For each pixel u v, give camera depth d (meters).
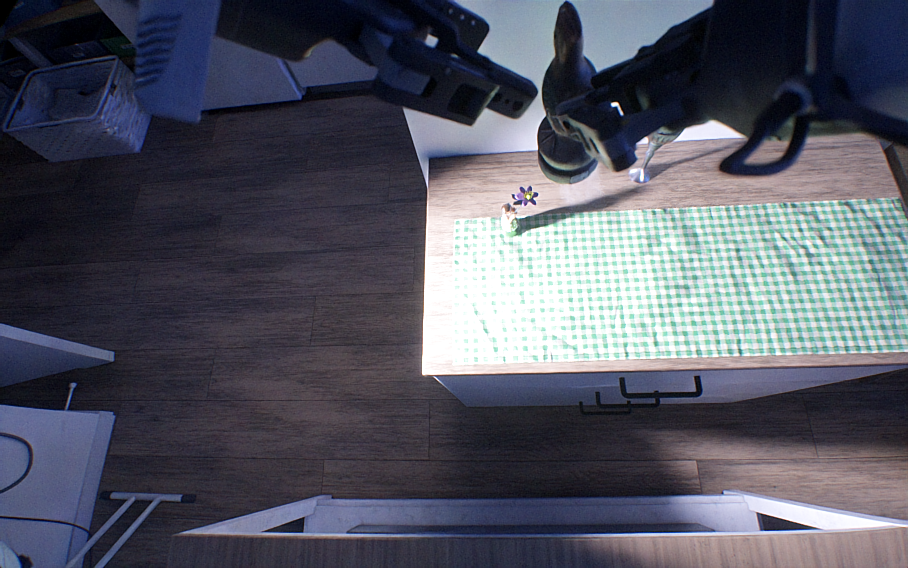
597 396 0.933
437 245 0.736
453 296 0.701
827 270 0.646
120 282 1.745
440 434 1.398
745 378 0.760
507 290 0.694
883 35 0.109
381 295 1.590
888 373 1.197
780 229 0.677
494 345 0.665
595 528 1.076
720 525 1.096
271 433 1.460
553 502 1.171
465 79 0.185
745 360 0.617
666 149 0.751
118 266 1.774
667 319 0.649
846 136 0.720
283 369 1.534
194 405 1.526
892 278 0.631
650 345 0.639
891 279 0.630
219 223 1.787
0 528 1.130
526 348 0.658
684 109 0.179
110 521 1.319
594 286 0.679
